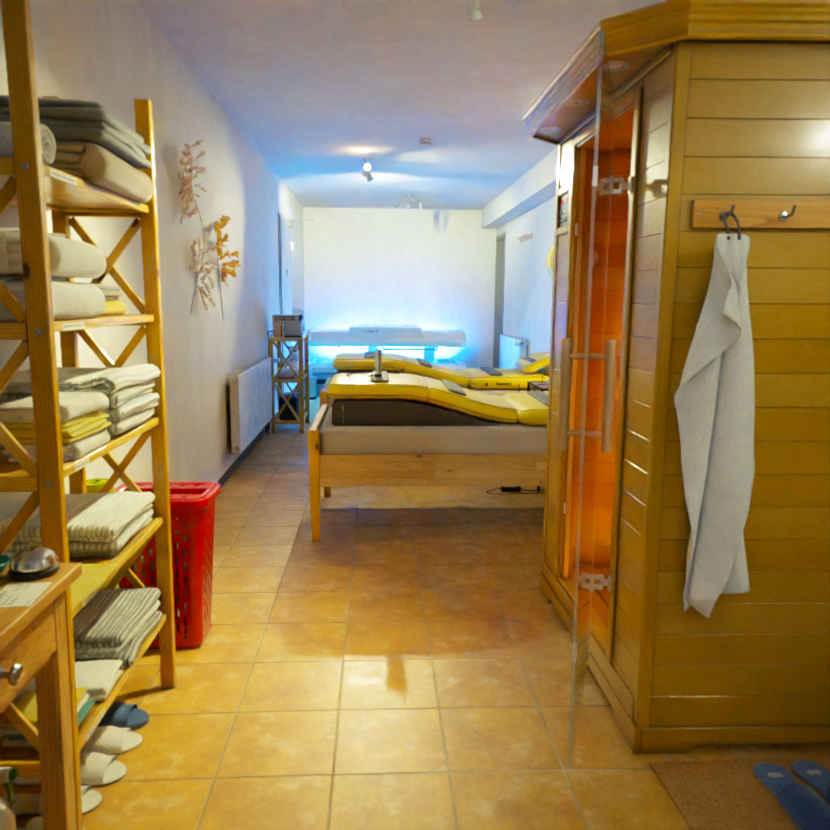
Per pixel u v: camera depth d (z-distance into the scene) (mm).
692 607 2076
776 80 1874
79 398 1762
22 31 1427
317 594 3230
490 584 3362
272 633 2856
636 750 2125
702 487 1903
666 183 1904
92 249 1787
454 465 3890
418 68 4167
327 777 2011
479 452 3915
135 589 2359
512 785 1985
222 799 1924
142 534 2194
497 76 4305
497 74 4267
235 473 5419
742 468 1865
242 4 3295
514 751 2131
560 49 3840
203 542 2686
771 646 2105
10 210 2148
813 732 2142
